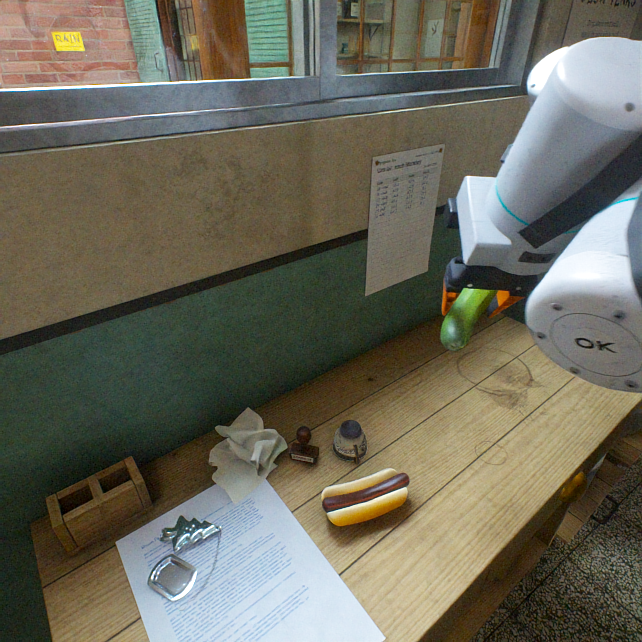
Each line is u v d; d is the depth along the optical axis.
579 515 1.417
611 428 0.821
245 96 0.616
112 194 0.538
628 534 1.485
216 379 0.776
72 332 0.580
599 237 0.271
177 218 0.603
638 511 1.558
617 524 1.516
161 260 0.615
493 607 1.150
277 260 0.745
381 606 0.561
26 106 0.472
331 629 0.539
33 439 0.611
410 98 0.802
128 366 0.654
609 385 0.284
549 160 0.332
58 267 0.535
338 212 0.787
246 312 0.752
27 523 0.664
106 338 0.613
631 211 0.274
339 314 0.913
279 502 0.689
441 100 0.855
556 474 0.733
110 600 0.570
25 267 0.513
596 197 0.301
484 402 0.883
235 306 0.731
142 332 0.644
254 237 0.696
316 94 0.685
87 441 0.667
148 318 0.640
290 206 0.714
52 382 0.592
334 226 0.796
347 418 0.846
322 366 0.955
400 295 1.024
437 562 0.609
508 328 1.115
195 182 0.596
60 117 0.494
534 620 1.264
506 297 0.554
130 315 0.621
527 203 0.370
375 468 0.745
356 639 0.530
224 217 0.647
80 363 0.605
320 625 0.543
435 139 0.864
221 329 0.734
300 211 0.731
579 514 1.420
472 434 0.810
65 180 0.500
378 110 0.767
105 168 0.520
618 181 0.293
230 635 0.534
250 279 0.726
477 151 0.969
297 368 0.904
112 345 0.623
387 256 0.928
